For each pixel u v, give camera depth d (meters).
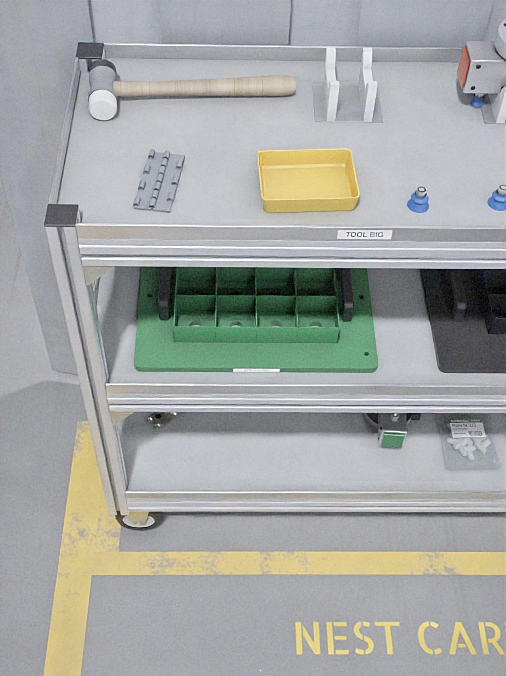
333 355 1.469
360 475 1.744
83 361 1.356
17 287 2.290
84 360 1.356
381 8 1.368
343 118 1.315
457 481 1.741
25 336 2.192
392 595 1.803
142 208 1.185
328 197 1.208
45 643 1.727
